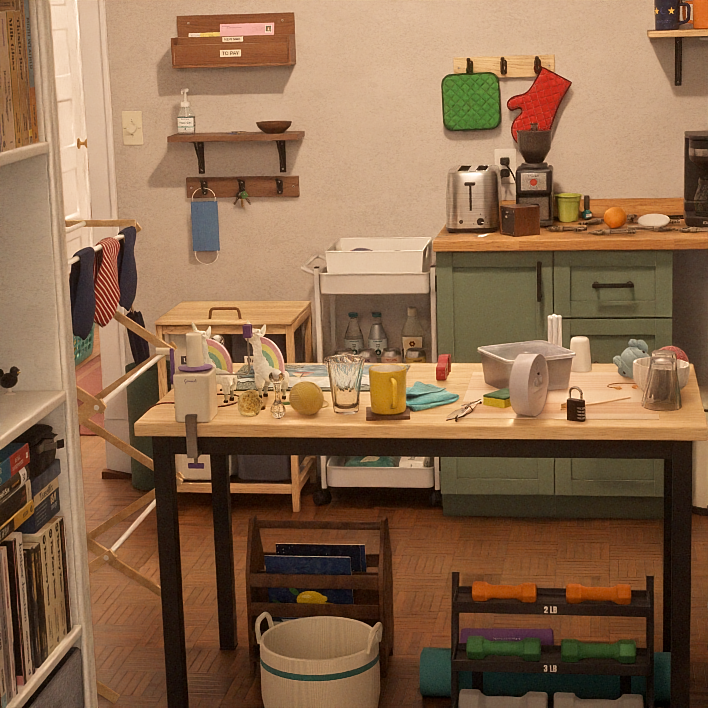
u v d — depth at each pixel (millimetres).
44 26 2255
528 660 3712
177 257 5740
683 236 4978
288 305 5545
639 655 3727
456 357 5151
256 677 4090
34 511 2281
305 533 5189
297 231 5659
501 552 4953
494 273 5079
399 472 5367
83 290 3906
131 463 5740
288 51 5436
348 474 5393
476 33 5434
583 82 5416
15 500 2198
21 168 2297
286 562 4039
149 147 5673
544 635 4100
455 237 5107
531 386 3503
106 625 4467
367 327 5693
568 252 5024
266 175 5634
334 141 5576
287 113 5580
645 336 5051
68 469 2384
